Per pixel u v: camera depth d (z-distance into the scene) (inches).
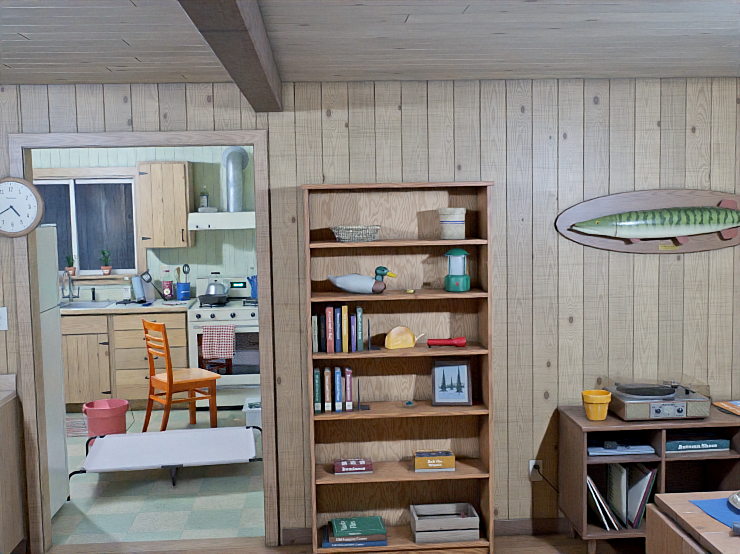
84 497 212.51
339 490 179.75
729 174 180.41
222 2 75.51
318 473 172.56
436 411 169.14
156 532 189.28
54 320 200.42
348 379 169.51
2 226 170.81
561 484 181.15
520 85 176.07
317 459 178.89
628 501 175.34
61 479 202.82
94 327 292.27
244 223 298.65
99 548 180.63
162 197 300.40
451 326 178.23
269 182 174.67
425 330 177.96
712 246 180.56
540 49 139.63
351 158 175.21
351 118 174.51
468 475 170.34
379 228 168.06
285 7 105.23
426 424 179.69
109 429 254.48
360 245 165.07
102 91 170.99
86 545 182.33
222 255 316.82
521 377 181.37
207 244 316.14
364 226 166.40
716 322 183.00
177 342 294.47
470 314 178.26
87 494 214.65
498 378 181.06
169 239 301.80
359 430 178.91
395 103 174.79
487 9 108.57
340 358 177.36
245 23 84.98
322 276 175.67
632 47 139.61
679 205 179.36
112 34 120.27
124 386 294.63
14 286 173.20
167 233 301.58
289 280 176.54
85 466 214.02
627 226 174.43
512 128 176.73
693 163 179.71
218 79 167.58
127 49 132.45
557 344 181.31
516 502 183.67
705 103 178.77
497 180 177.44
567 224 178.22
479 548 172.43
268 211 174.48
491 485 170.65
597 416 169.02
